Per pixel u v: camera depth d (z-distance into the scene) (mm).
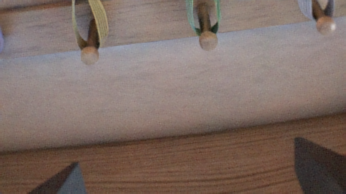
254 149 577
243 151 577
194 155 583
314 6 507
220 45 579
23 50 558
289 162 545
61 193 99
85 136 628
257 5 541
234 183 526
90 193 540
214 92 604
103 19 507
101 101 607
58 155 615
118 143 626
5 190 558
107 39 554
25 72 590
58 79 594
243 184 523
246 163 555
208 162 567
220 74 594
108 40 554
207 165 562
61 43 555
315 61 590
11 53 559
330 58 589
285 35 576
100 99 606
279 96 608
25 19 543
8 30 548
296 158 110
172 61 586
